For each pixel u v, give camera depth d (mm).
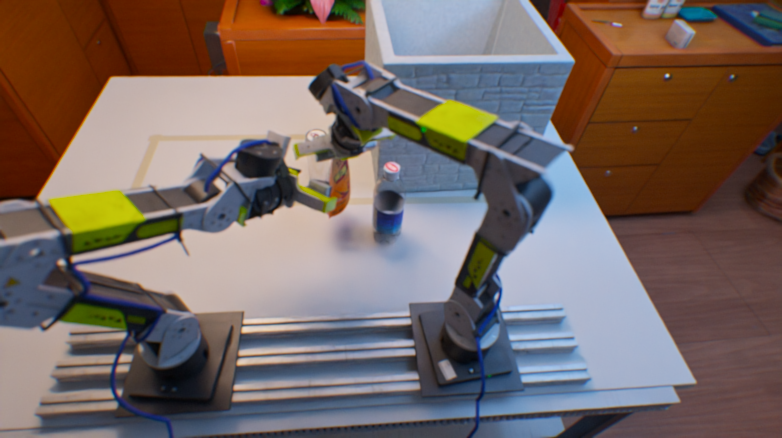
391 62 833
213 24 1674
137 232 500
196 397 713
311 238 1007
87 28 2223
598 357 844
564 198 1130
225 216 593
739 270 2025
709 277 1991
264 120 1294
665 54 1458
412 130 532
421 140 532
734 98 1643
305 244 995
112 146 1188
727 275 2003
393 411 763
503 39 1139
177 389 719
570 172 1199
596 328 885
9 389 757
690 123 1718
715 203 2316
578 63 1648
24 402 744
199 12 2475
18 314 452
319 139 729
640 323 897
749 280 1990
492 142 482
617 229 2162
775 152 2502
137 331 640
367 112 575
